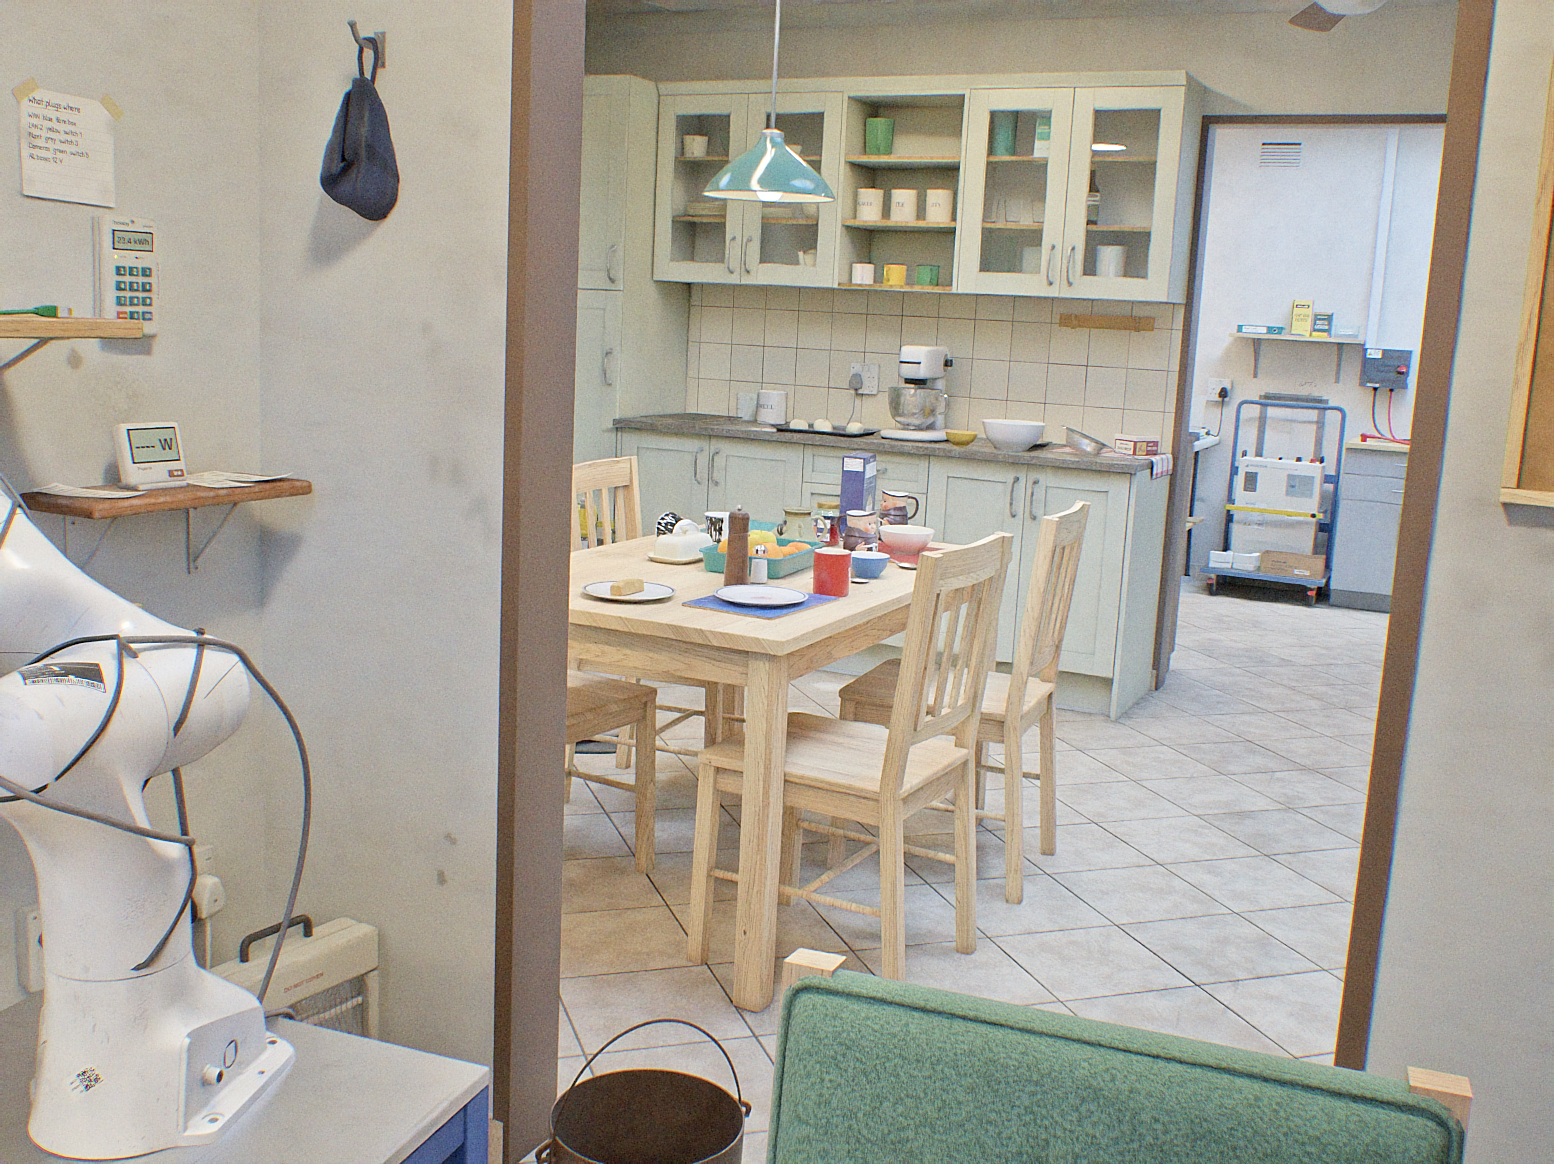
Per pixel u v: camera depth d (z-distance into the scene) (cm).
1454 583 165.1
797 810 344.1
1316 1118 88.5
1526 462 159.4
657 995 300.1
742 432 572.9
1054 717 386.6
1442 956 170.7
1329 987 318.1
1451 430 163.3
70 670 109.4
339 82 224.2
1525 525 161.2
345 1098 126.2
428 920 237.9
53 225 202.0
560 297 221.4
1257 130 797.3
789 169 333.9
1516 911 166.6
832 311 614.2
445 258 219.7
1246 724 531.7
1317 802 445.7
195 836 237.9
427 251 221.0
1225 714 544.4
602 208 592.8
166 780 231.3
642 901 347.3
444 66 215.4
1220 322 818.9
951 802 430.4
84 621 117.2
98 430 212.5
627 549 374.4
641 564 353.7
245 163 230.7
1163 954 331.4
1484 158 158.3
